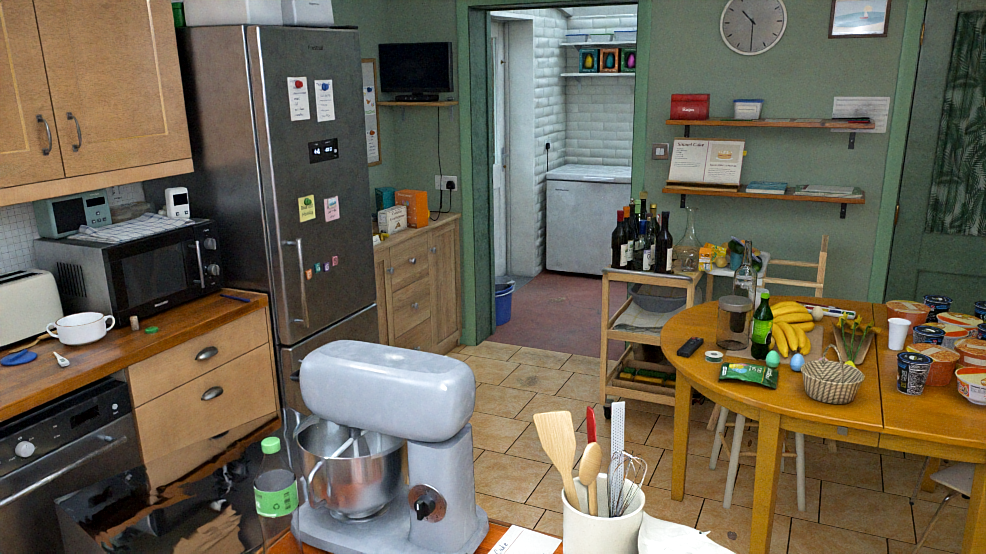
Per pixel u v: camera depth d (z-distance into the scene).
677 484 2.961
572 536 1.153
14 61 2.069
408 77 4.193
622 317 3.533
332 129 2.861
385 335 3.807
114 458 2.206
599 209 5.803
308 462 1.257
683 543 1.141
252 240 2.706
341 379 1.225
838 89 3.418
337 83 2.859
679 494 2.969
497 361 4.395
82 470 2.112
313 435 1.379
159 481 2.009
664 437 3.485
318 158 2.801
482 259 4.573
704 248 3.338
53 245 2.402
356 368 1.216
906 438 2.080
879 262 3.525
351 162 2.996
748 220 3.744
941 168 3.320
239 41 2.490
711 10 3.554
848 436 2.146
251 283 2.766
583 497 1.234
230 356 2.588
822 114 3.473
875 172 3.445
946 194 3.337
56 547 2.063
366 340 3.235
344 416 1.244
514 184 5.908
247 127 2.574
